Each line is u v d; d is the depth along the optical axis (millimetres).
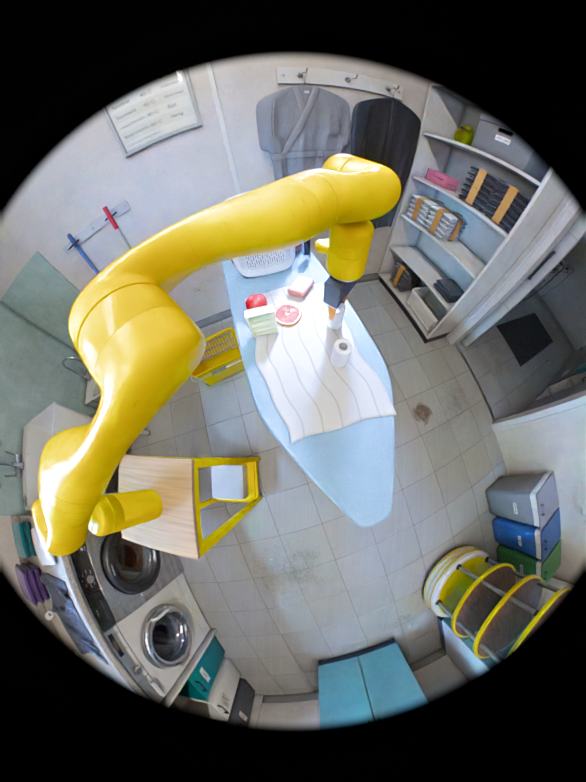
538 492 548
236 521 683
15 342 527
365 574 945
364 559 988
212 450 1310
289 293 588
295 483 1207
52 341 883
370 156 581
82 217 436
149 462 464
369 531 1057
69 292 732
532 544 486
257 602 906
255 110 323
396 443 1241
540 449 716
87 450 101
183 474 450
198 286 1269
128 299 91
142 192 522
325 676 463
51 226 343
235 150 507
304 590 934
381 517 373
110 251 708
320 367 503
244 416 1380
